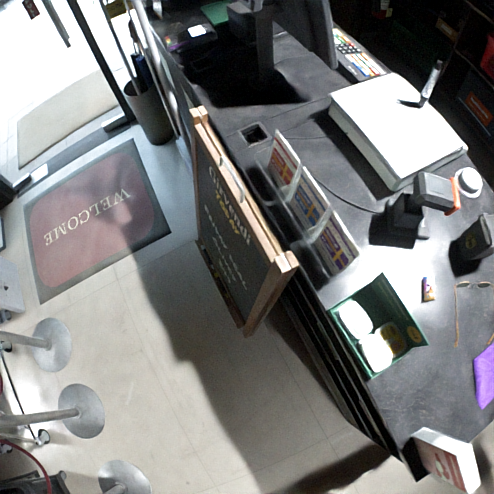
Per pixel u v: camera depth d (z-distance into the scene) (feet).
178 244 5.698
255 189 2.615
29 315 5.432
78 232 5.908
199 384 4.915
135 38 4.158
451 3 5.085
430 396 1.999
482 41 5.034
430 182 1.906
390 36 6.755
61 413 4.109
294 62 3.098
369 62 2.949
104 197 6.114
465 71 6.049
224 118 2.878
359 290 2.230
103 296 5.476
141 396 4.881
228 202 2.987
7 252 5.930
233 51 3.218
